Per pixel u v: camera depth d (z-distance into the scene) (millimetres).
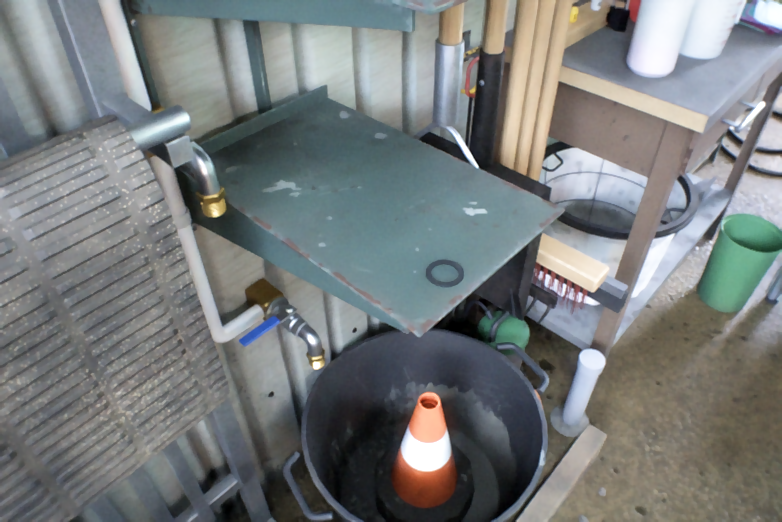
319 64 868
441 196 664
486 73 762
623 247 1363
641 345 1674
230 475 1125
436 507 1235
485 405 1359
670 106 985
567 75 1092
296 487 1047
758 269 1624
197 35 700
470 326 1731
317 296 1144
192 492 1013
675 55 1018
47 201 432
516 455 1263
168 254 517
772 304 1787
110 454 576
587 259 999
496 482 1365
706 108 960
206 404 655
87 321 486
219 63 741
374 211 644
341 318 1247
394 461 1287
